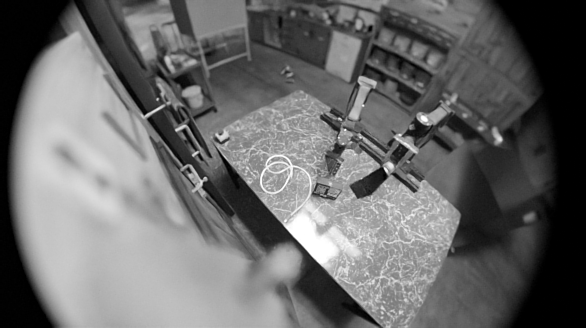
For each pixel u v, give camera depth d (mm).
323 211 856
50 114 68
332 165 815
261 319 89
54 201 53
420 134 506
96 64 225
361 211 855
